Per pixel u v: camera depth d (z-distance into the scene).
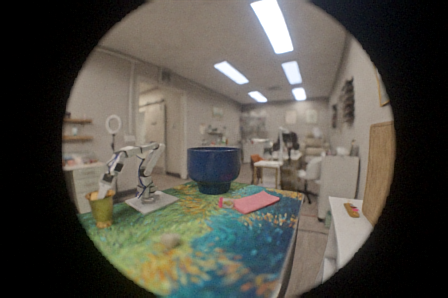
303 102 5.417
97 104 2.094
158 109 4.217
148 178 0.542
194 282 0.239
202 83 4.113
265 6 1.437
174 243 0.324
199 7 1.508
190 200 0.620
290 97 5.377
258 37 2.092
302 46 2.235
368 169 0.520
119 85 2.373
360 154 1.578
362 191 1.398
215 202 0.605
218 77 3.692
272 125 6.075
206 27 1.881
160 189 3.010
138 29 1.785
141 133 5.495
